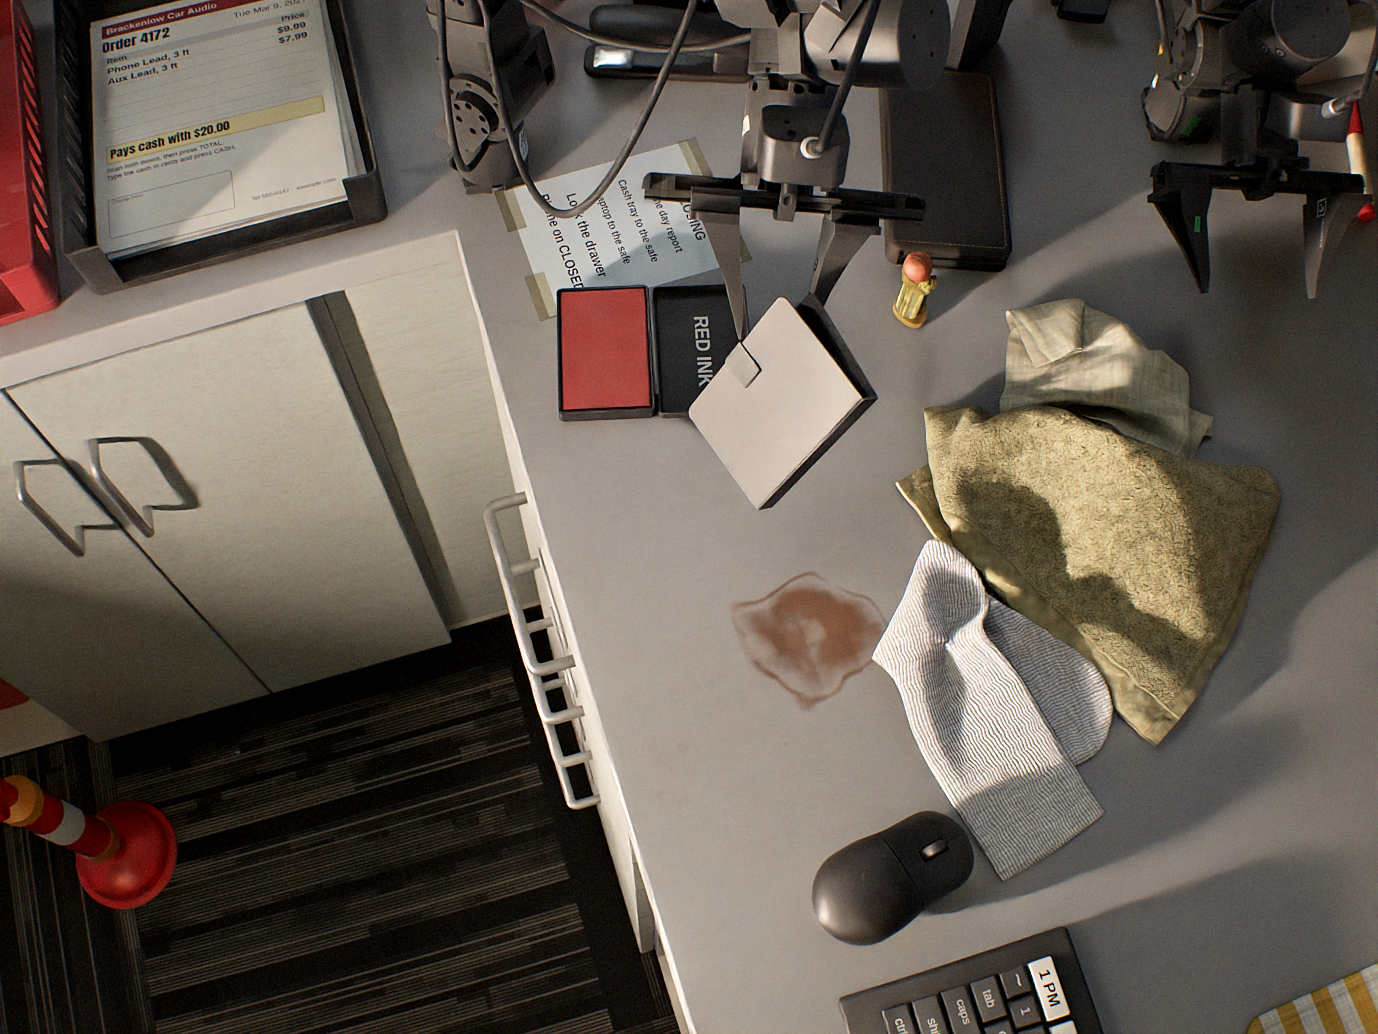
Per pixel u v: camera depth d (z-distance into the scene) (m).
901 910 0.758
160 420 1.109
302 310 1.038
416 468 1.372
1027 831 0.809
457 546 1.575
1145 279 0.994
